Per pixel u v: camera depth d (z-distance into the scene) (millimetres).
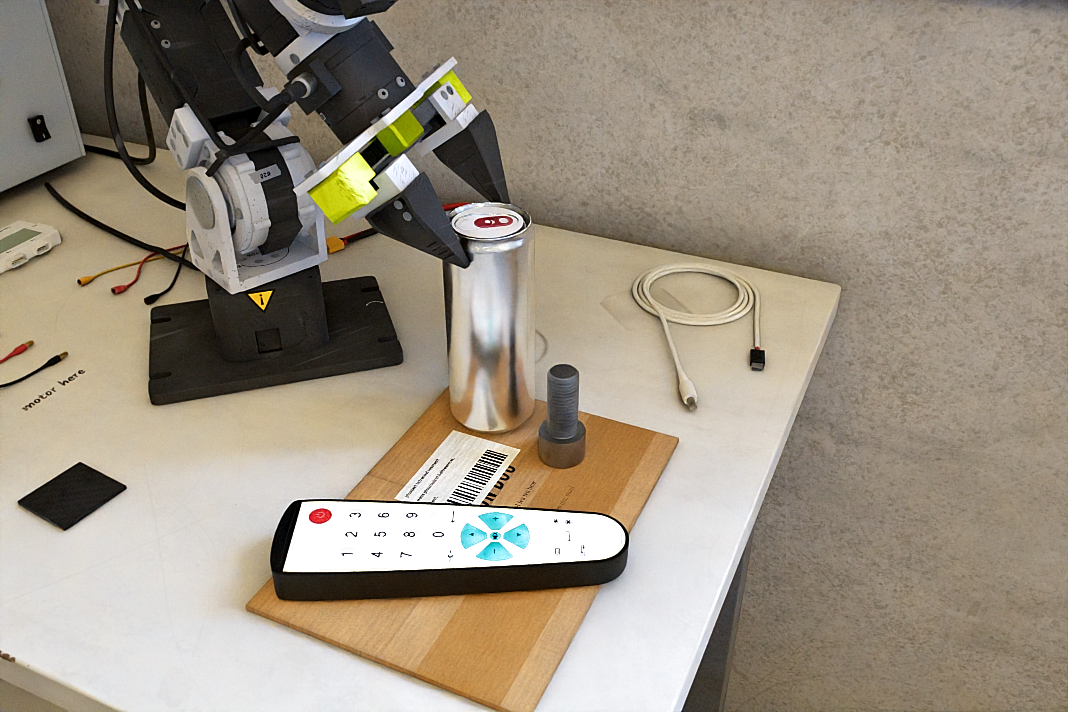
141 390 697
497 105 904
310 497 601
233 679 488
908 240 804
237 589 538
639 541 569
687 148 845
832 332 875
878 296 839
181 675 490
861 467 934
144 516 587
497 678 482
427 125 592
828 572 1017
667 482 613
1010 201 755
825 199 816
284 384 703
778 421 666
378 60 541
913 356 854
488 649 497
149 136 961
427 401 685
